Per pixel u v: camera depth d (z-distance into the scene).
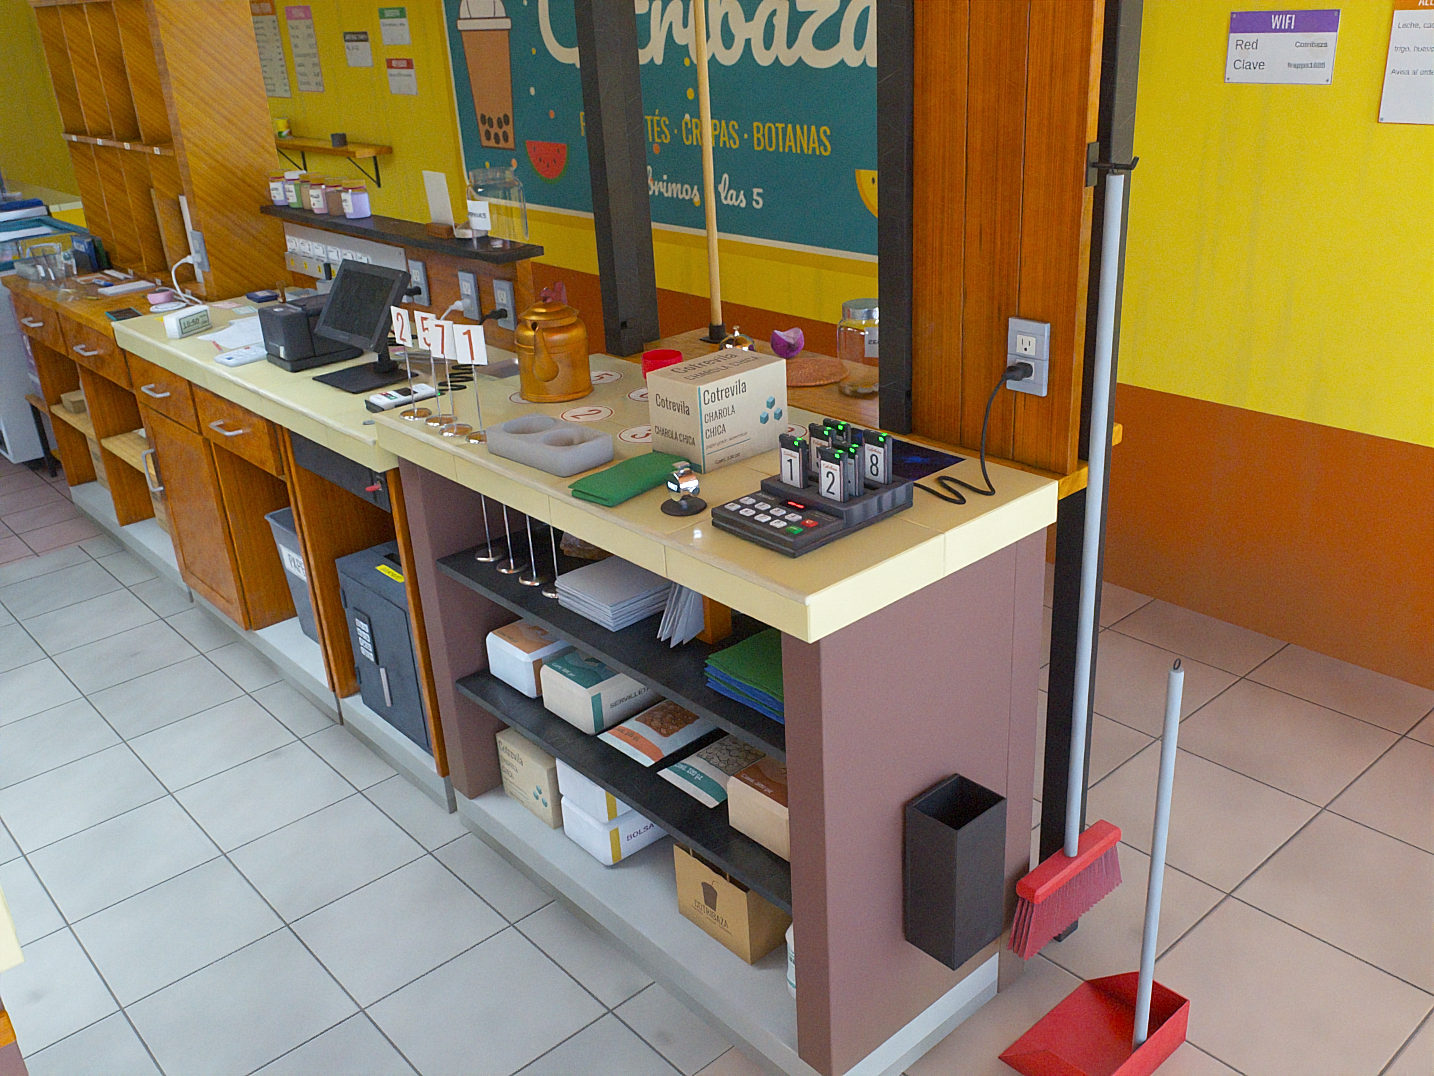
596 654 2.207
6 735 3.378
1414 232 2.898
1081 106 1.790
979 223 1.982
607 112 2.585
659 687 2.084
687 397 2.062
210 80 3.687
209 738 3.307
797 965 2.011
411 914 2.629
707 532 1.878
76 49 4.226
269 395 2.886
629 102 2.685
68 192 8.203
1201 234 3.282
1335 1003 2.270
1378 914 2.471
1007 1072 2.170
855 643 1.772
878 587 1.757
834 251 4.268
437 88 5.825
